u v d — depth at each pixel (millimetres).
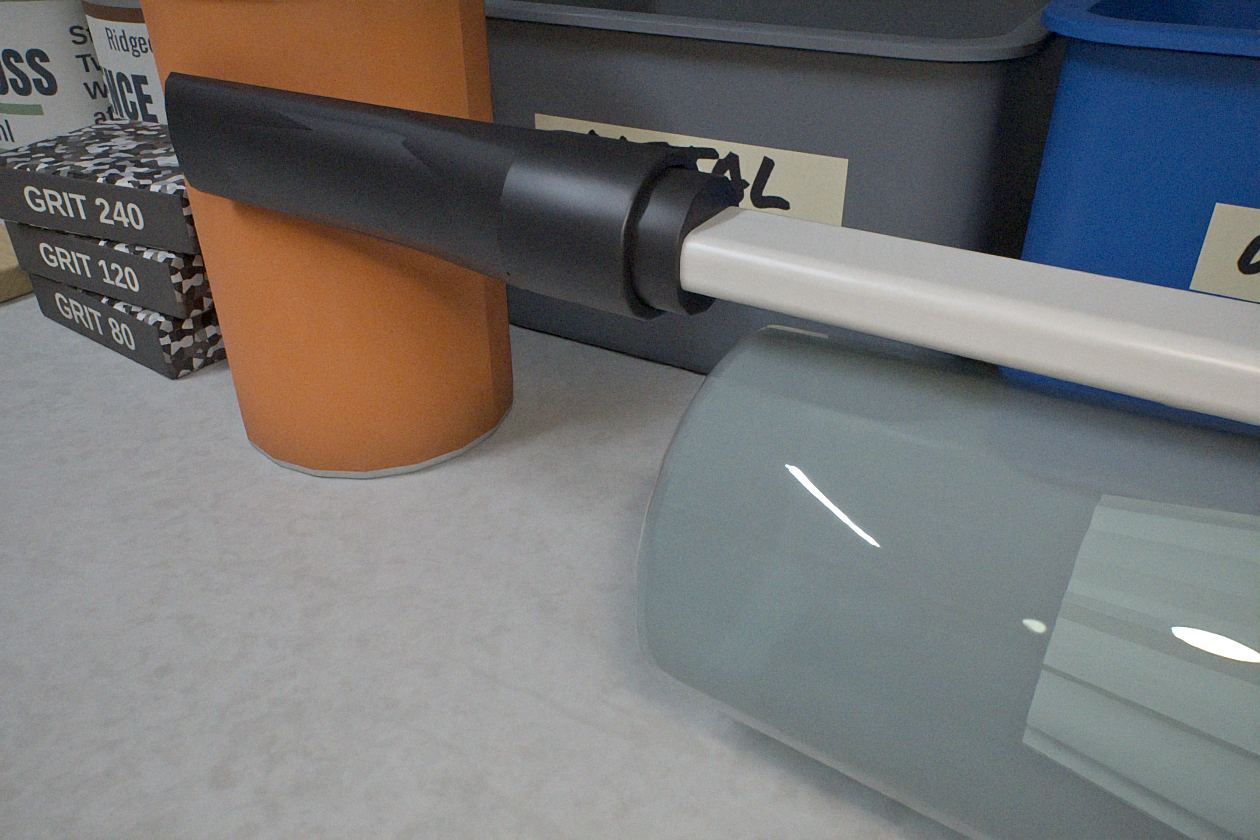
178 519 317
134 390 387
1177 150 264
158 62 283
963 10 421
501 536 308
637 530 309
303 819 223
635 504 321
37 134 584
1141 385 157
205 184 275
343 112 235
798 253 182
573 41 352
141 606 283
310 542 306
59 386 391
